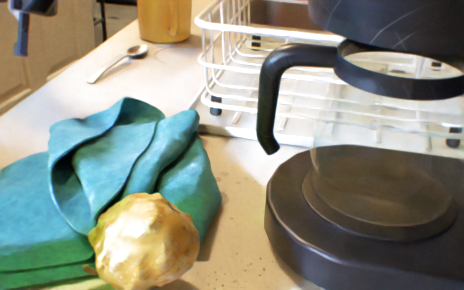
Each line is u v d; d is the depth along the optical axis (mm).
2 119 617
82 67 761
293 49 396
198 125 603
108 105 660
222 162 556
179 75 750
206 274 414
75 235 436
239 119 632
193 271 416
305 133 609
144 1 835
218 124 619
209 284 405
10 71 2196
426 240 400
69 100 667
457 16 313
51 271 404
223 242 447
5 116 624
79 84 710
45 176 486
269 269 421
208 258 429
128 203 365
